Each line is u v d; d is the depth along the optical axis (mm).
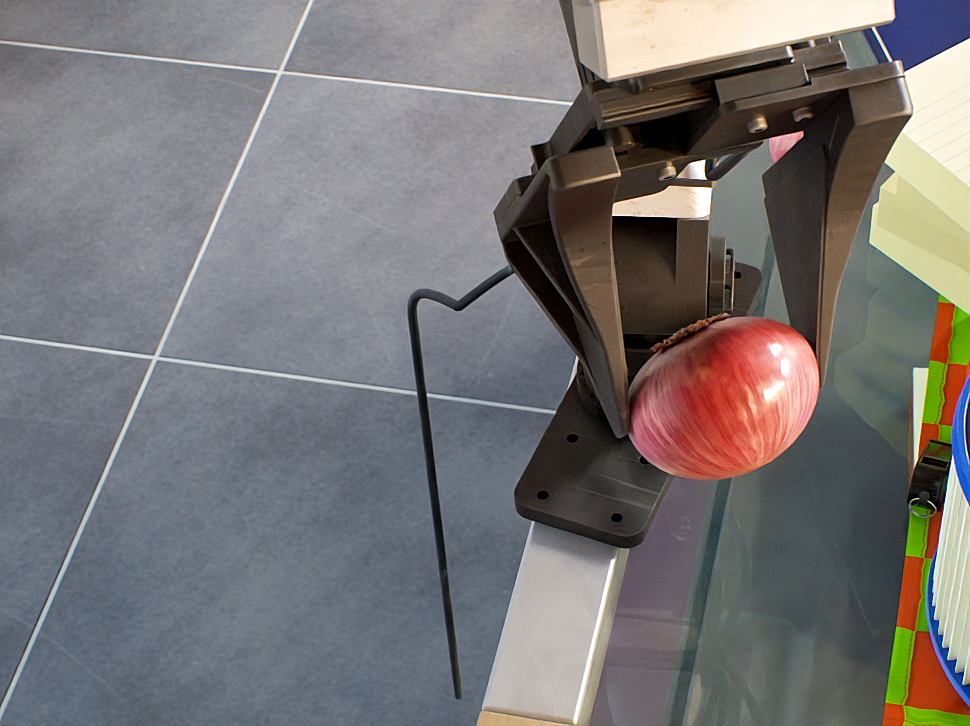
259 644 2232
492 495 2343
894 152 1139
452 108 2760
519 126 2730
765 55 671
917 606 1067
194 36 2884
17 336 2541
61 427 2443
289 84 2808
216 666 2217
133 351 2513
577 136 702
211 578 2291
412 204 2648
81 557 2320
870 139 686
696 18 626
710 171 1016
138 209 2670
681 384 715
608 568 1095
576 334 748
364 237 2615
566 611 1079
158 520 2347
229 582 2287
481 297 2538
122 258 2615
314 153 2719
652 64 628
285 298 2555
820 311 732
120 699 2198
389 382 2459
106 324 2544
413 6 2899
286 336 2515
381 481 2365
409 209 2643
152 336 2527
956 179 1101
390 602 2258
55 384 2487
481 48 2834
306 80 2812
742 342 717
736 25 630
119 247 2628
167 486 2378
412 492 2352
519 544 2297
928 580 1069
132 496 2371
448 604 1448
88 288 2585
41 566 2315
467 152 2704
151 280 2588
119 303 2566
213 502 2359
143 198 2683
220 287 2574
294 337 2513
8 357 2519
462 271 2568
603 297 704
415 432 2408
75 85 2832
